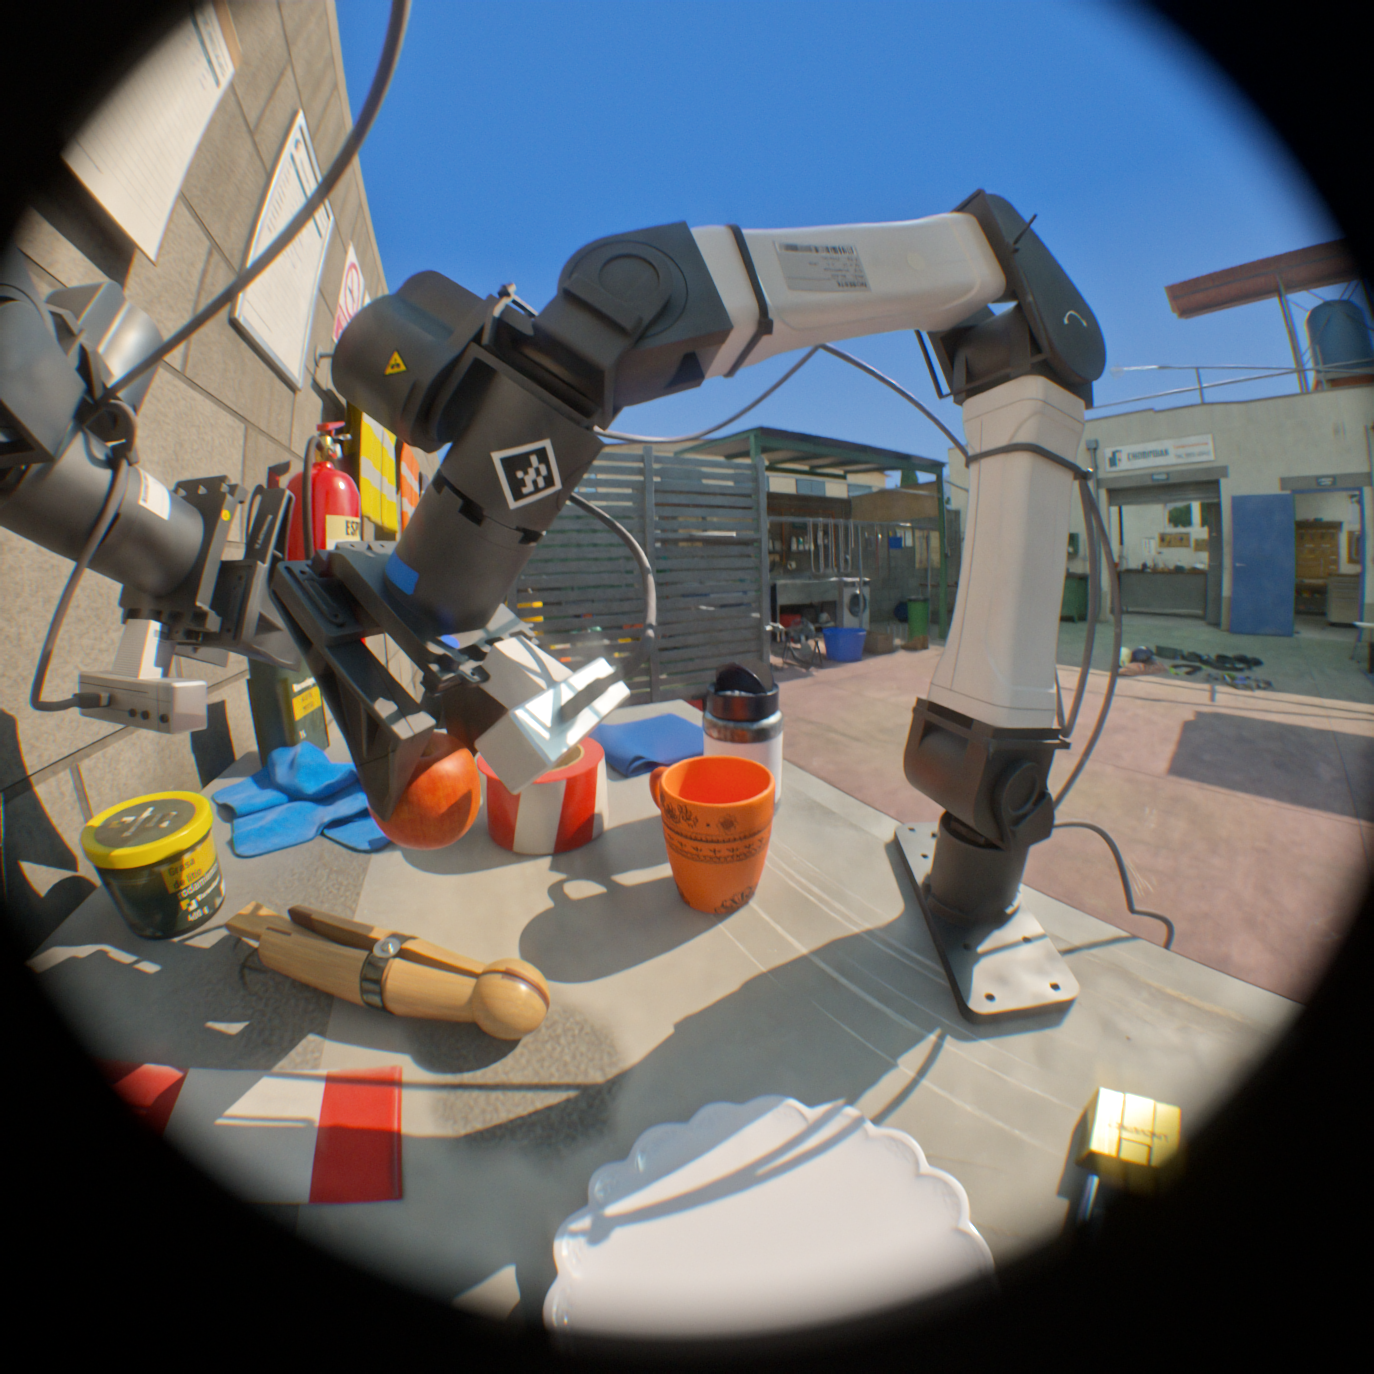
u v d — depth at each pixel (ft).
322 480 2.107
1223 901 2.448
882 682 13.142
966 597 0.779
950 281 0.632
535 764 0.488
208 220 1.046
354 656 0.532
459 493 0.563
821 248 0.598
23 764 0.455
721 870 0.863
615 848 1.179
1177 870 3.176
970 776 0.673
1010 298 0.668
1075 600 20.872
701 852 0.864
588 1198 0.278
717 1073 0.502
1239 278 11.288
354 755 0.586
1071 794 5.447
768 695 1.268
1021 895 0.723
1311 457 9.817
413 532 0.571
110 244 0.607
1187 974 0.413
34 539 0.296
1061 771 6.208
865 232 0.610
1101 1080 0.318
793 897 0.939
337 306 2.870
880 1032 0.540
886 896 0.896
